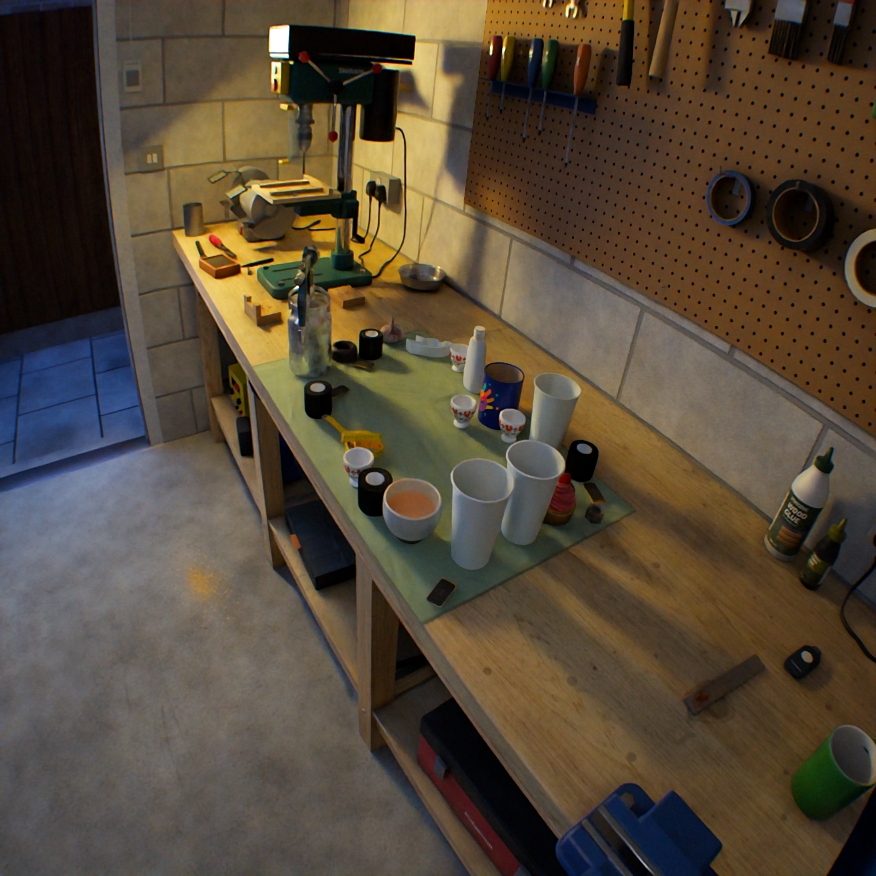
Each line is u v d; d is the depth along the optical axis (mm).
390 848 1245
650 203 1023
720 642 754
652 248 1049
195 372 2305
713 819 545
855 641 768
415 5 1484
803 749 617
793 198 783
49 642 1505
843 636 775
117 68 1518
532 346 1440
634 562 869
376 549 826
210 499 2140
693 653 736
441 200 1635
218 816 1231
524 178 1292
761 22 724
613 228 1116
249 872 1137
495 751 644
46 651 1478
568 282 1298
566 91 1109
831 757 511
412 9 1501
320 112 2044
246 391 2106
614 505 974
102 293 2976
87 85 2348
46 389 2577
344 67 1277
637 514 964
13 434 2257
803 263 801
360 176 2022
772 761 604
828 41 649
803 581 858
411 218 1797
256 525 2069
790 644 758
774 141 779
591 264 1194
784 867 495
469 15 1312
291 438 1049
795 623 792
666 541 916
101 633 1578
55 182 2492
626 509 969
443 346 1340
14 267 2561
